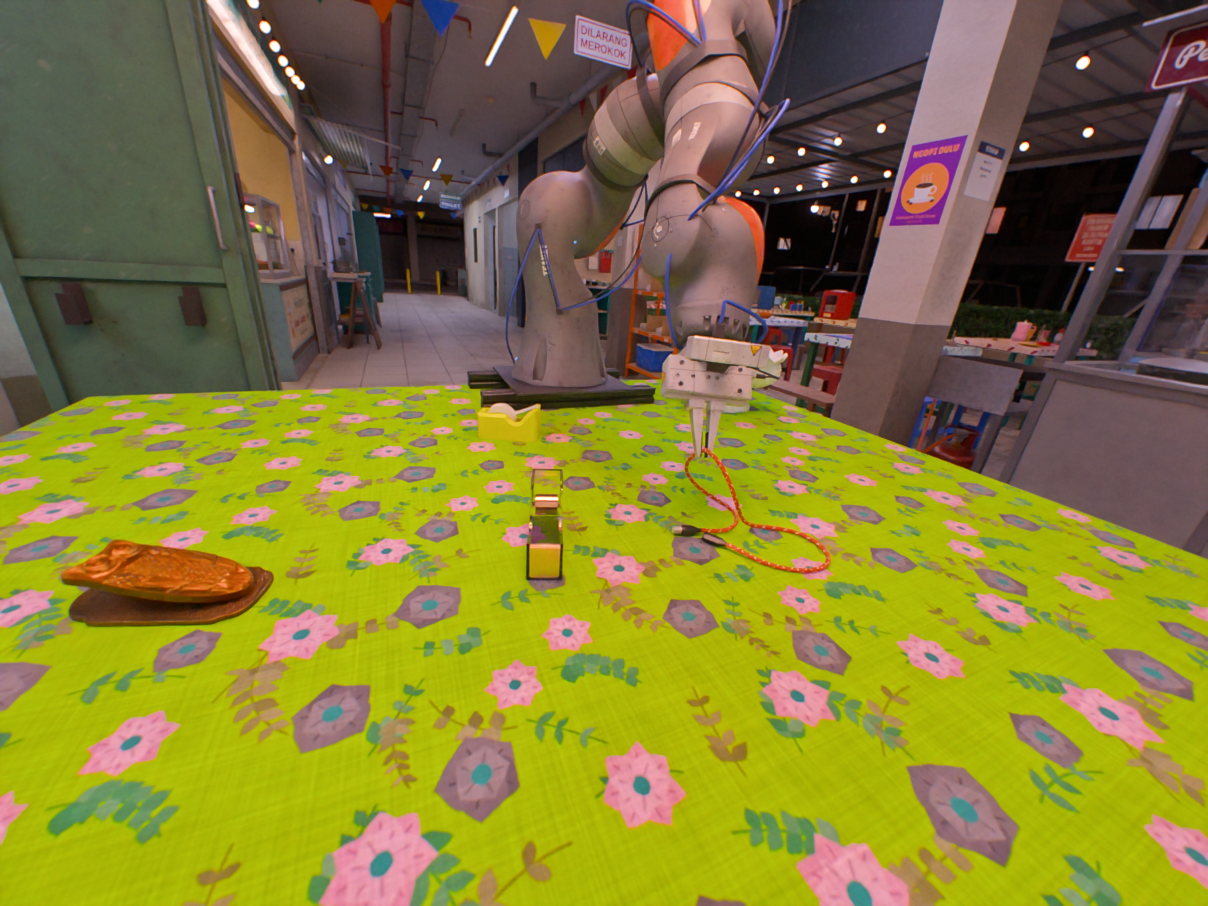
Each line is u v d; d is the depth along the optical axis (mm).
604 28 2879
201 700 300
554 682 335
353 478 622
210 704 298
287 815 242
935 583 485
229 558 404
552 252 909
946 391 2244
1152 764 301
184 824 233
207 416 810
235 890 210
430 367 4771
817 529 578
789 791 272
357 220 10642
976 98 1752
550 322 976
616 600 425
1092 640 415
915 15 1960
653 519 574
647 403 1099
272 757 269
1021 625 429
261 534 483
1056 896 229
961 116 1806
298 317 4192
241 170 4309
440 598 411
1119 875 239
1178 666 389
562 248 912
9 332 1174
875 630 410
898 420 2301
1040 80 3250
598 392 1008
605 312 7520
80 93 844
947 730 318
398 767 270
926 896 227
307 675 325
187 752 268
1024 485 1932
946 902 225
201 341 1068
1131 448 1623
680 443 849
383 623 377
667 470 725
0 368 1193
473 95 5225
